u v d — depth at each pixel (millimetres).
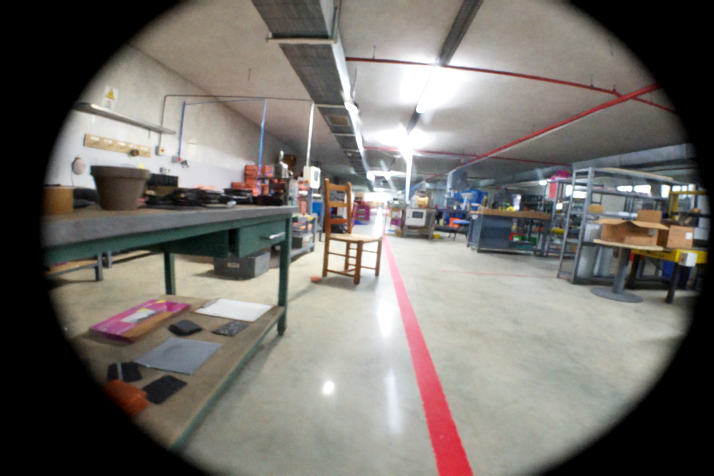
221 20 2209
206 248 890
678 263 2249
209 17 2138
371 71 3271
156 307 1203
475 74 3113
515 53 2537
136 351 875
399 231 6581
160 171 3403
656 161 4746
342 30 2409
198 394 718
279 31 1915
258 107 4898
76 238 311
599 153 6188
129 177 491
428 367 1270
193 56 2910
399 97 4083
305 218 3197
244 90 4056
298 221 2974
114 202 493
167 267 1433
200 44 2639
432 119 5045
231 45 2697
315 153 9823
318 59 2375
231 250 908
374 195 35401
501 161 8732
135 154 2937
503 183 12196
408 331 1644
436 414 951
